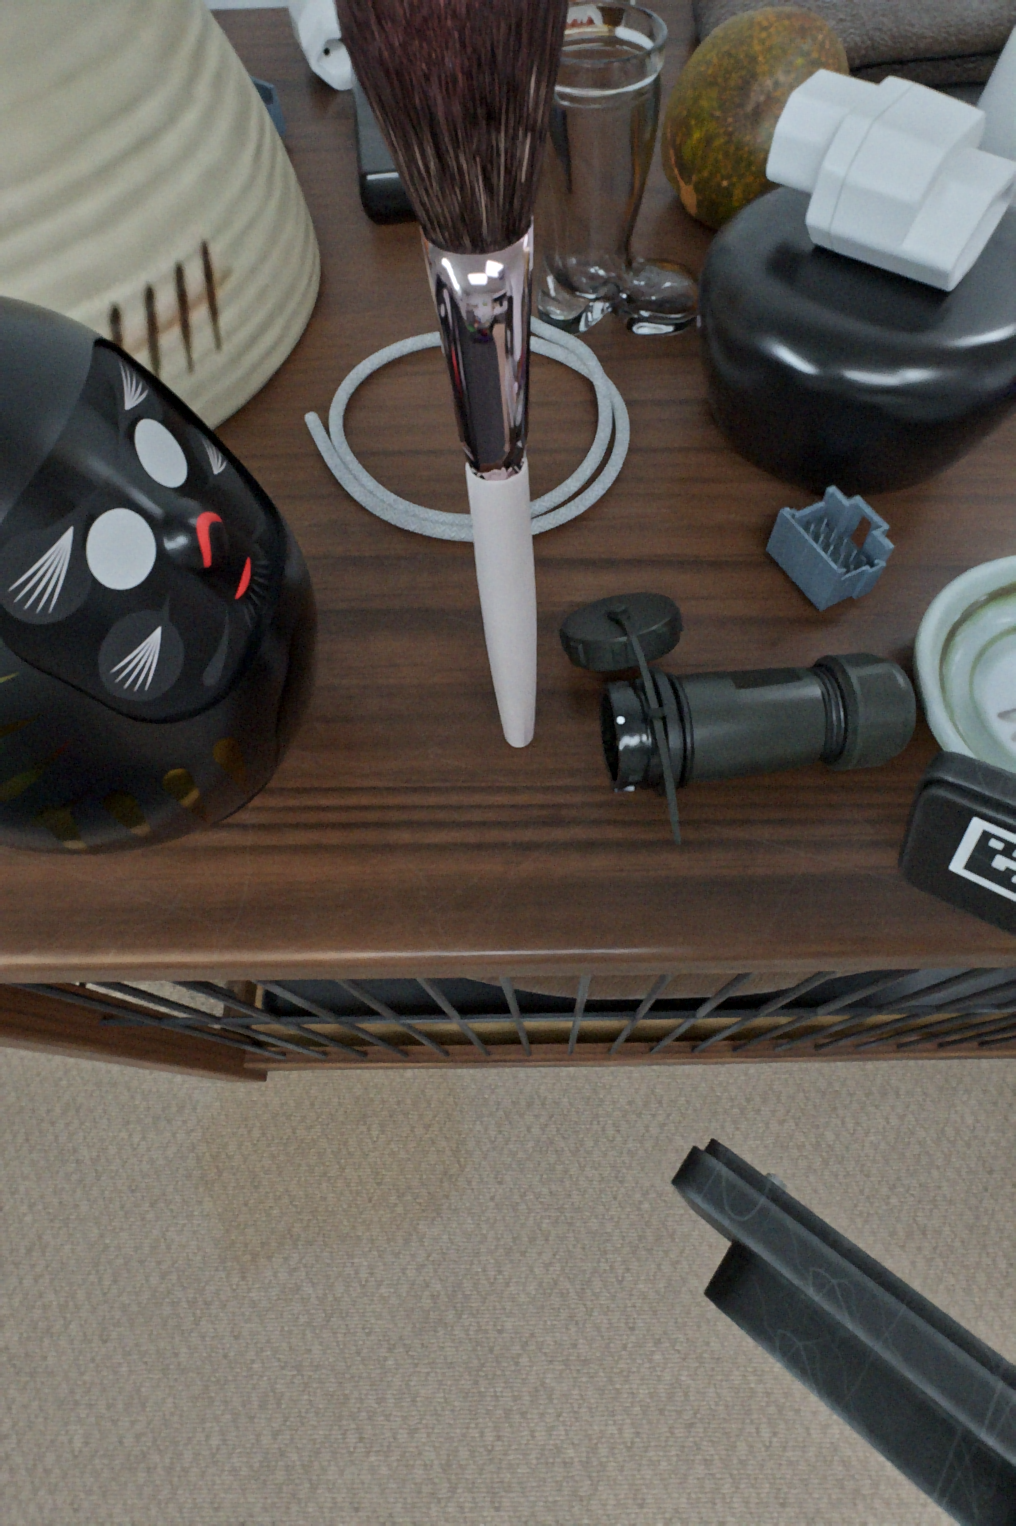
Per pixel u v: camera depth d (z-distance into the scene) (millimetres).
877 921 201
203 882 208
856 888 205
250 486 173
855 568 242
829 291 220
